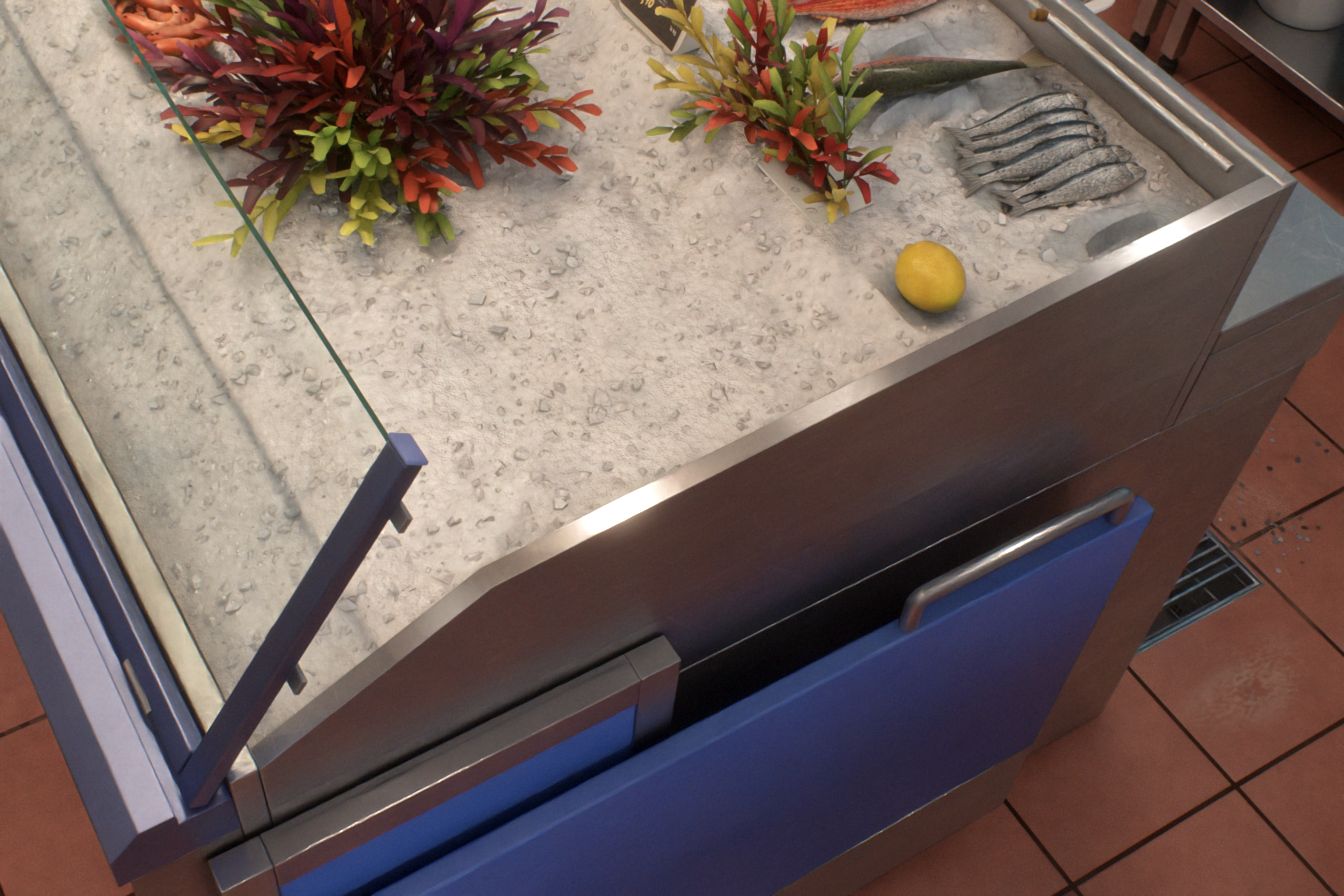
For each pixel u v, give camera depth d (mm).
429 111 1453
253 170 1332
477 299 1354
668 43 1530
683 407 1297
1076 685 2136
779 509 1300
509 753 1271
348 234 1325
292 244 1382
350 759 1204
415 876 1304
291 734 1146
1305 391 2744
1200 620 2427
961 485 1468
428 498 1220
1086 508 1530
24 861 2057
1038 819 2197
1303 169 3115
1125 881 2150
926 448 1370
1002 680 1730
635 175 1472
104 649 1220
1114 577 1686
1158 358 1503
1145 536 1852
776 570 1381
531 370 1311
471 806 1309
